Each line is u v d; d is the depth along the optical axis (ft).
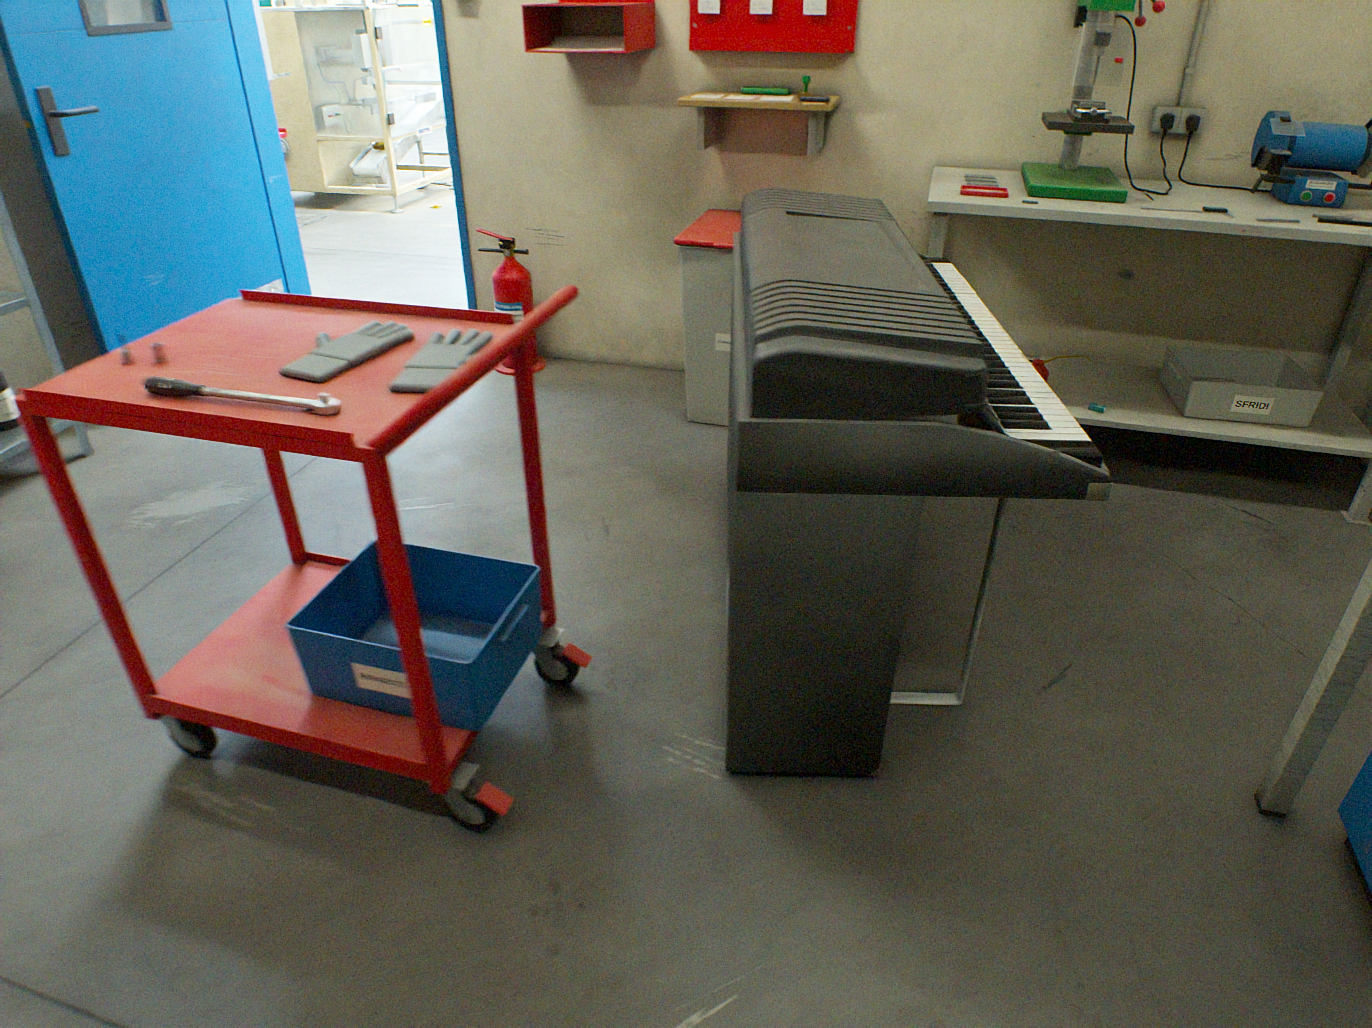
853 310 4.546
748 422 4.306
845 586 4.785
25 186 9.545
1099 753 5.733
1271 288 9.015
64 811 5.303
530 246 11.094
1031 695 6.212
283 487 6.265
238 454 9.405
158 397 4.278
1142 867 4.976
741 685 5.189
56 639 6.727
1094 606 7.096
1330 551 7.768
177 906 4.759
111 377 4.504
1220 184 8.679
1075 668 6.453
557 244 10.981
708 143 9.430
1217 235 8.915
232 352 4.796
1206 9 7.936
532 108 10.210
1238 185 8.638
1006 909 4.761
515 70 10.041
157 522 8.215
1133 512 8.356
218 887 4.868
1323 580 7.385
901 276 5.208
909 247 5.819
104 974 4.407
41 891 4.816
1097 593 7.247
